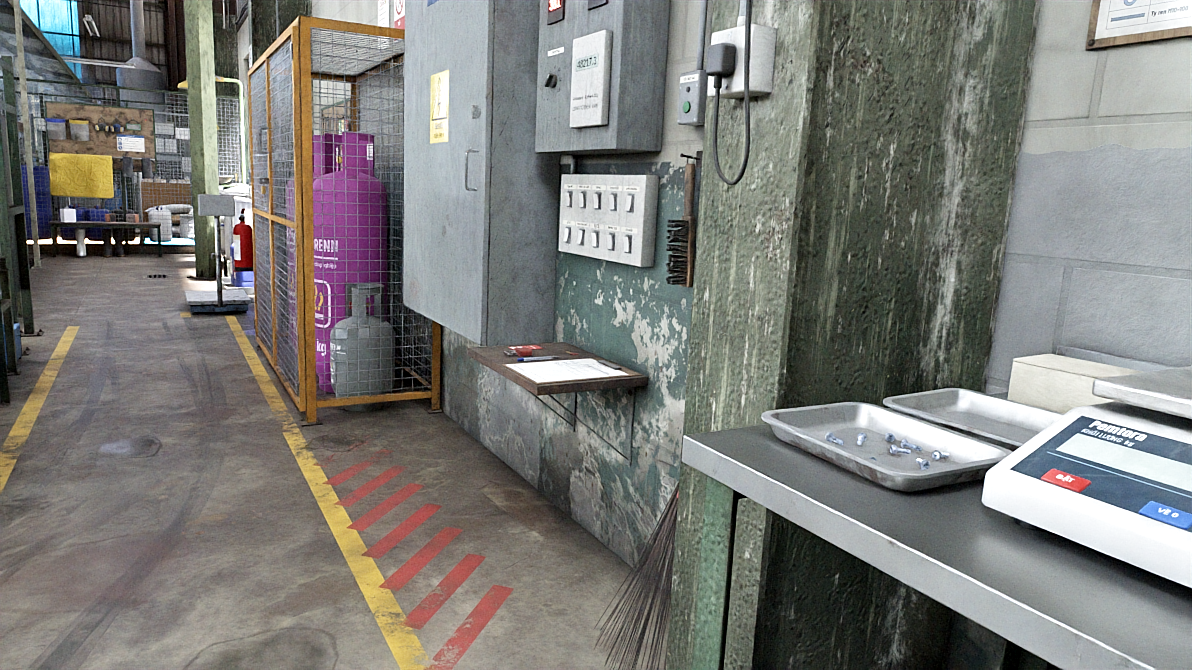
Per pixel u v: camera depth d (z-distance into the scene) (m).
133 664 1.711
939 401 0.966
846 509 0.649
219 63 11.258
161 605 1.948
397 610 1.973
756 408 1.075
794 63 0.982
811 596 1.289
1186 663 0.447
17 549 2.199
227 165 10.399
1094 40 1.081
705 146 1.147
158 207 10.101
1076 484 0.591
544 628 1.922
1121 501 0.564
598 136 2.028
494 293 2.500
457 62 2.578
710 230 1.146
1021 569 0.555
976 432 0.811
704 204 1.155
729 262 1.111
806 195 1.127
